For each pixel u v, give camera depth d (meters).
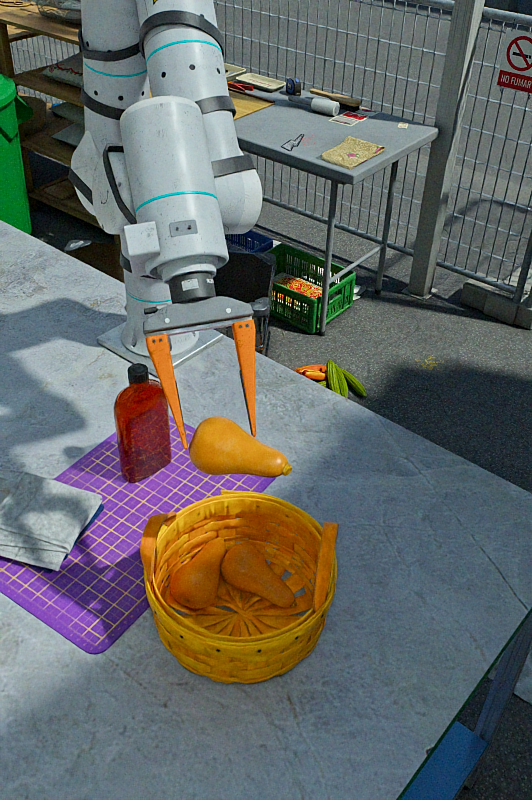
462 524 1.286
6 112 3.337
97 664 1.071
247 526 1.198
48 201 3.929
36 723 1.004
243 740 0.994
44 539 1.192
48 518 1.225
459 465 1.394
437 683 1.063
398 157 2.878
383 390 2.989
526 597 1.177
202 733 1.000
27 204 3.730
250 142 2.897
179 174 0.889
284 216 4.096
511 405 2.940
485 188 4.436
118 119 1.258
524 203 4.298
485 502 1.326
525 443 2.778
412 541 1.255
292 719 1.018
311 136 2.943
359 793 0.947
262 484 1.340
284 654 1.011
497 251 3.866
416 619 1.141
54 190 3.952
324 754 0.983
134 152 0.904
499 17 2.800
